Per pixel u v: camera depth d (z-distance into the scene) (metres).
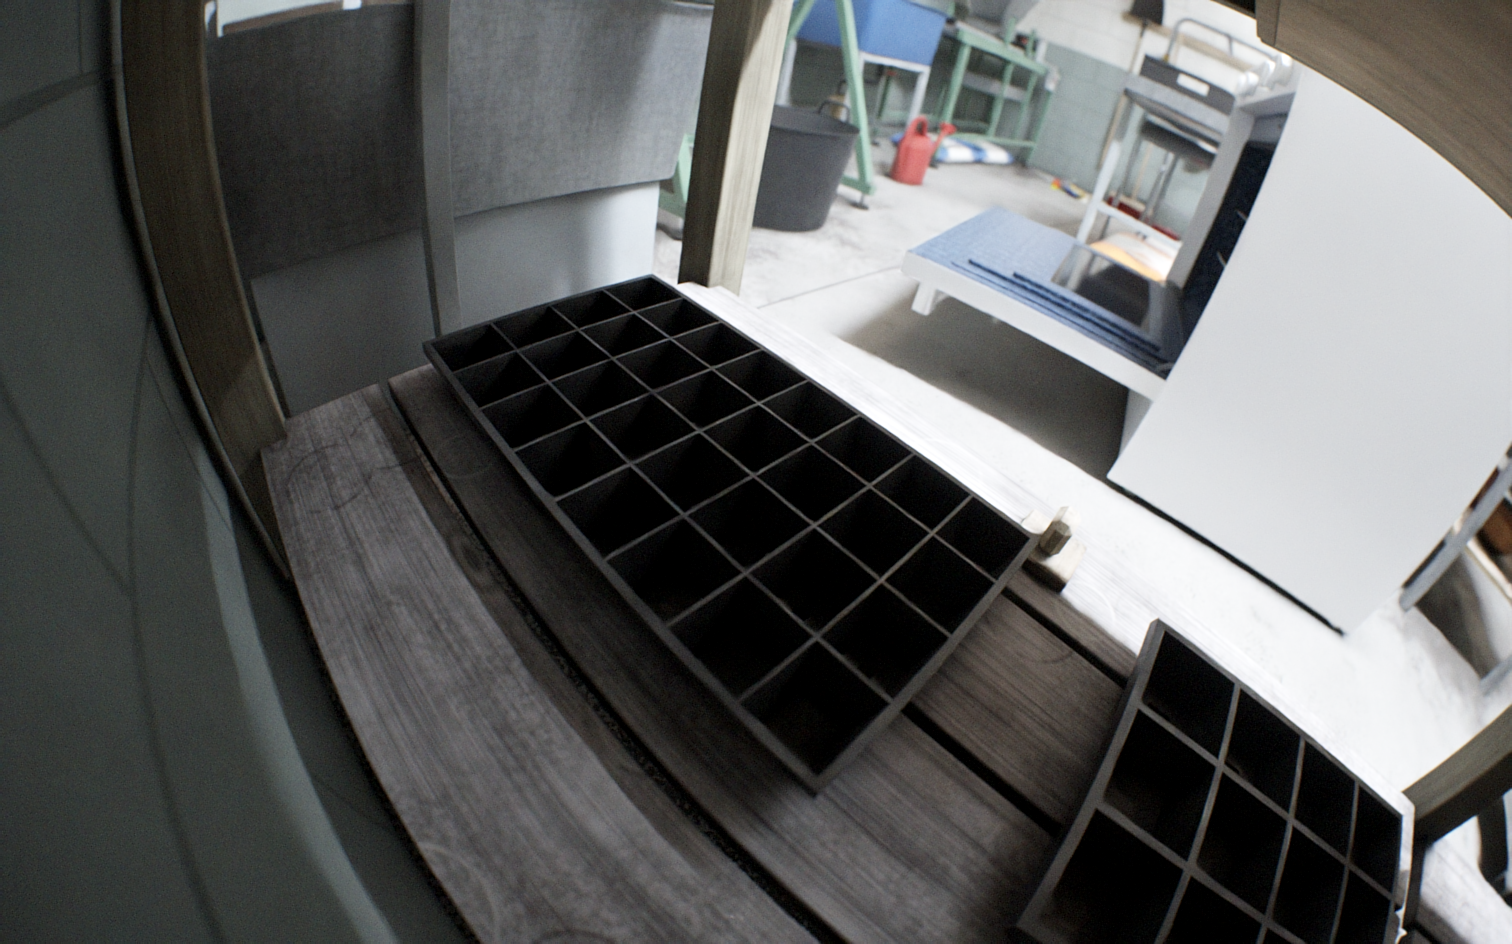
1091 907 0.280
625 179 0.870
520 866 0.270
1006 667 0.430
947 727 0.385
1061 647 0.451
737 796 0.330
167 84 0.226
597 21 0.641
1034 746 0.378
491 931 0.235
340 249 0.616
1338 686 0.715
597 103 0.738
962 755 0.378
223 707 0.214
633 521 0.474
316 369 0.675
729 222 0.774
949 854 0.312
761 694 0.346
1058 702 0.409
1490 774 0.199
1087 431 1.189
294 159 0.485
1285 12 0.201
